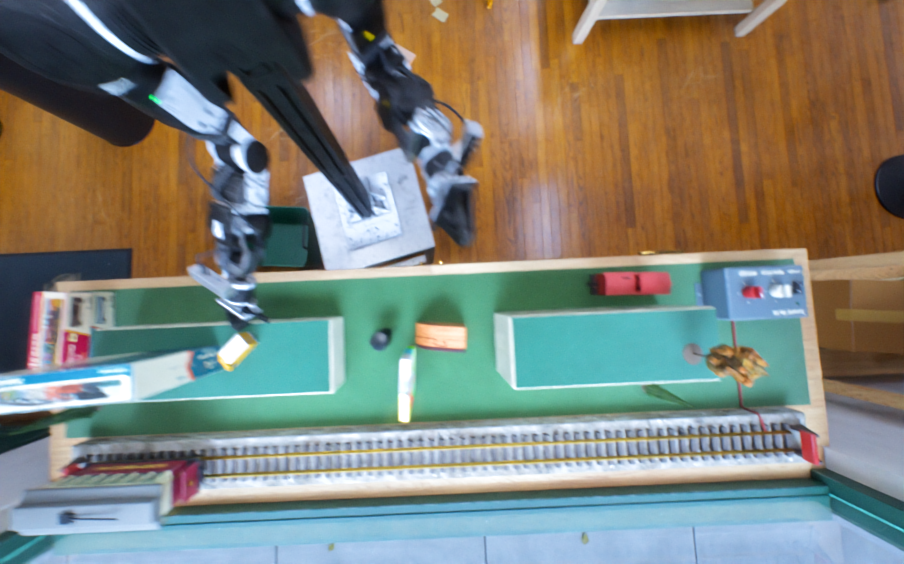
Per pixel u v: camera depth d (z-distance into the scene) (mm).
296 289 784
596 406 762
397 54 405
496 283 783
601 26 1483
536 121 1453
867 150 1439
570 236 1417
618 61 1471
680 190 1430
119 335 676
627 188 1431
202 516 715
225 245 484
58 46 236
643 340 613
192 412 764
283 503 743
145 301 783
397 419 762
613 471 753
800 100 1456
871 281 1024
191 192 1436
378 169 954
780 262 784
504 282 783
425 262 1300
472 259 1412
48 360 666
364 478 715
